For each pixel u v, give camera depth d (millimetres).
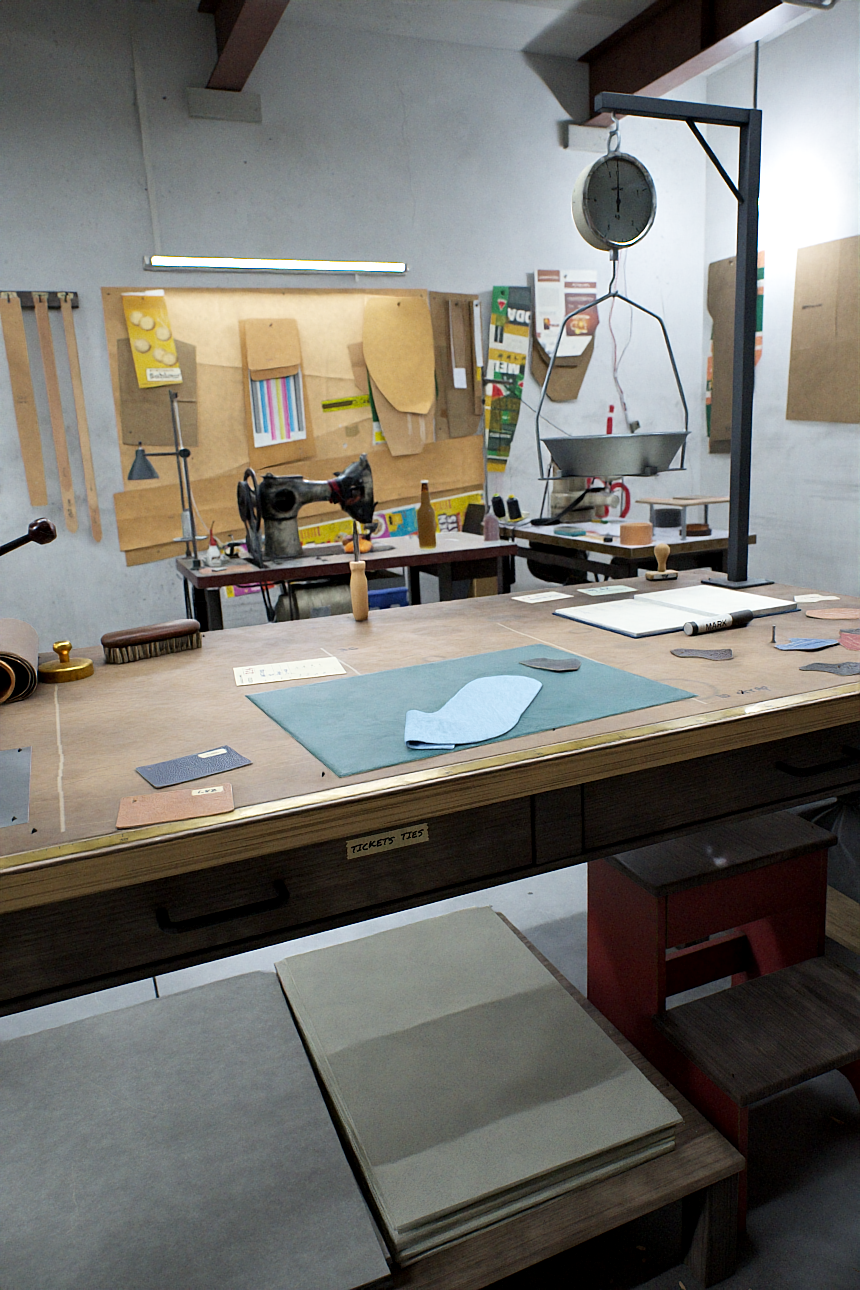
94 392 3949
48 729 1059
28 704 1168
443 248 4448
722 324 4951
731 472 1730
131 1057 1414
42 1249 1081
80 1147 1237
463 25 4092
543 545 3920
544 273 4658
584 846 1009
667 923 1414
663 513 3617
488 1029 1399
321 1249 1063
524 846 975
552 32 4211
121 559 4129
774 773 1104
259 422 4225
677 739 951
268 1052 1410
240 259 4049
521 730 970
